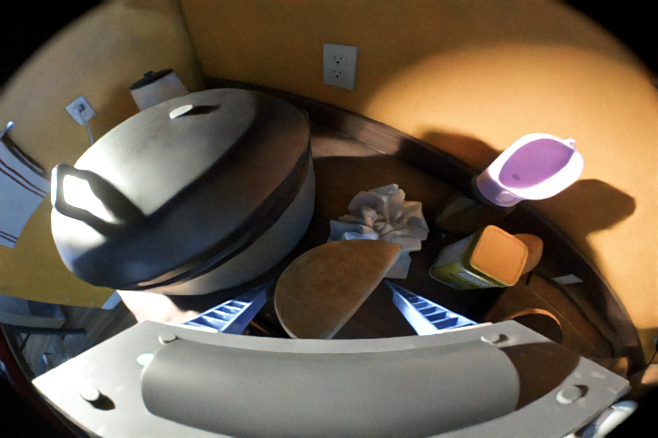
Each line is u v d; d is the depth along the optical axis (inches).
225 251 6.62
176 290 7.43
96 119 14.56
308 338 5.31
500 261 8.61
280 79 15.74
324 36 8.91
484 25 3.60
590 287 10.93
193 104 6.54
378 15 5.69
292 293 6.47
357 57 9.90
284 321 5.71
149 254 4.83
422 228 13.63
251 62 14.75
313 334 5.41
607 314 9.95
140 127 5.83
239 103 6.51
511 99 7.13
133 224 4.49
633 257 6.47
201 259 5.87
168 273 5.39
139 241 4.58
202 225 5.29
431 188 15.54
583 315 10.81
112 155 5.21
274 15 7.61
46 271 18.91
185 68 17.78
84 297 30.39
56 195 3.45
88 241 4.21
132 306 11.27
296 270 7.18
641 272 5.95
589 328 10.11
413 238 12.13
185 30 11.08
